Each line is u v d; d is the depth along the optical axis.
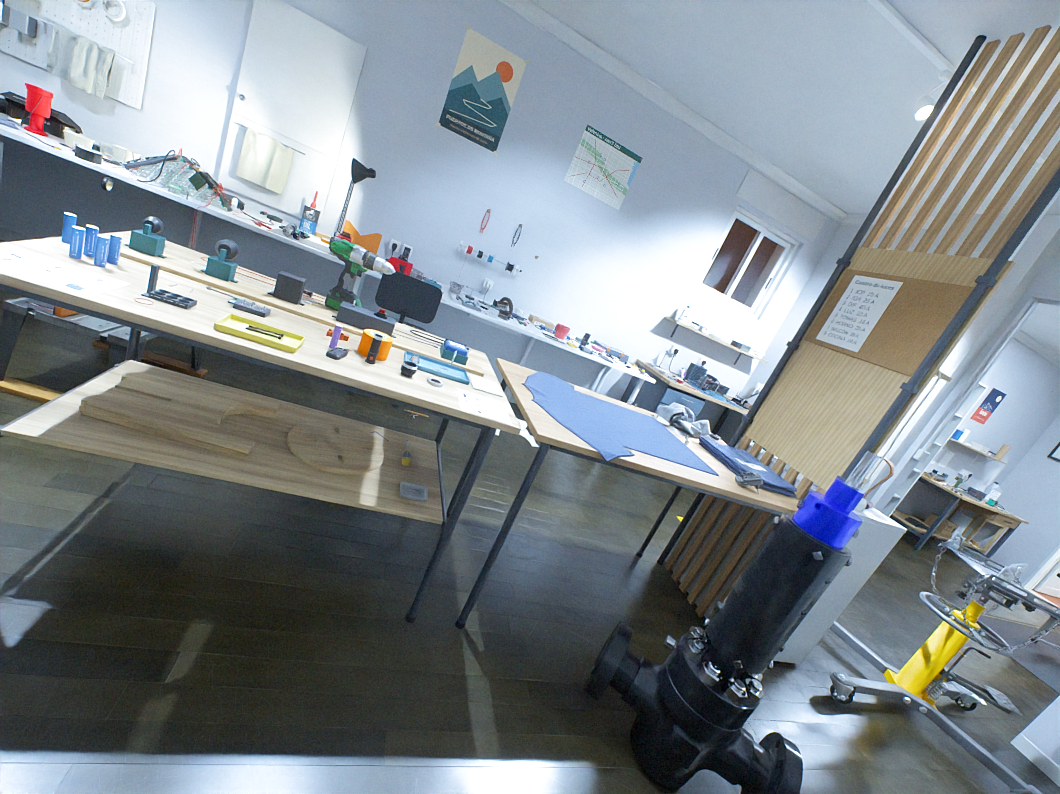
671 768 1.254
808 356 2.017
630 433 1.617
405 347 1.424
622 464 1.345
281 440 1.422
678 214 3.647
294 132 2.862
